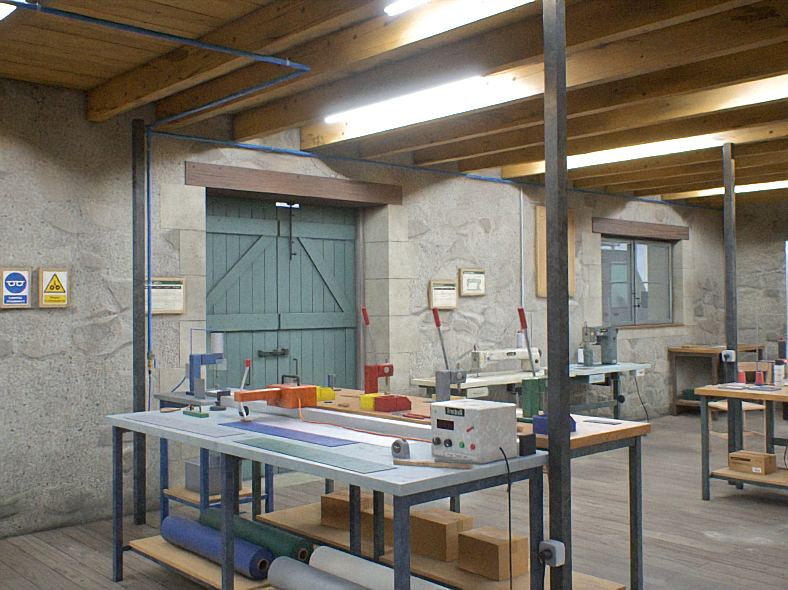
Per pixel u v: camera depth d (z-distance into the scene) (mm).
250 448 3385
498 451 3066
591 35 3956
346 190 7056
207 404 5028
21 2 3314
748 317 11201
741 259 11276
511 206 8490
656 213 10321
